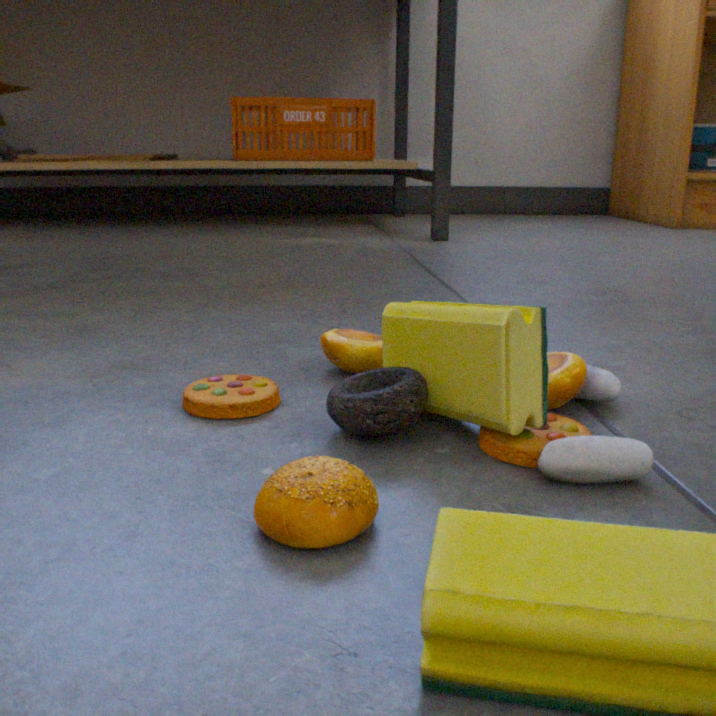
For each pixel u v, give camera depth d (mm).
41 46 2202
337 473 403
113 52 2230
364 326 886
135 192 2357
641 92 2264
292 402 618
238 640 315
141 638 315
